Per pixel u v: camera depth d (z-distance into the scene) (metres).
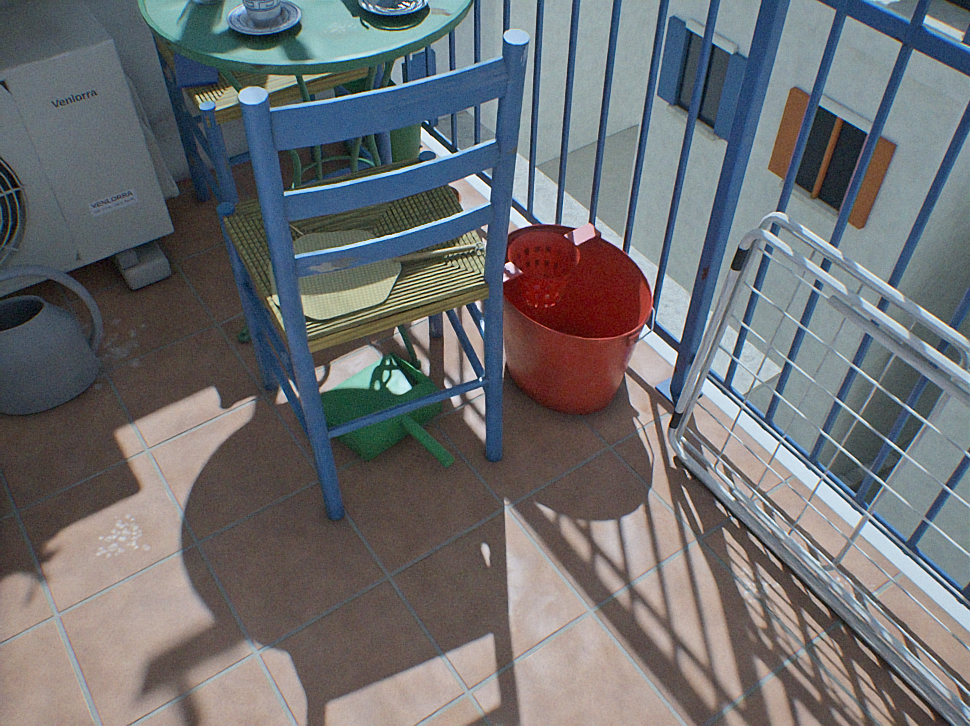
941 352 1.258
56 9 1.796
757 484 1.616
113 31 2.017
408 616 1.521
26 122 1.718
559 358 1.671
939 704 1.377
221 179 1.858
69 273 2.101
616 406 1.833
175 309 2.021
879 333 1.268
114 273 2.102
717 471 1.690
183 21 1.431
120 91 1.785
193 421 1.804
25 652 1.476
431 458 1.744
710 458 1.745
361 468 1.727
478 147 1.181
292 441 1.771
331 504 1.612
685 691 1.435
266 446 1.762
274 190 1.082
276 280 1.216
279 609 1.529
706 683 1.444
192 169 2.209
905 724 1.401
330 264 1.220
